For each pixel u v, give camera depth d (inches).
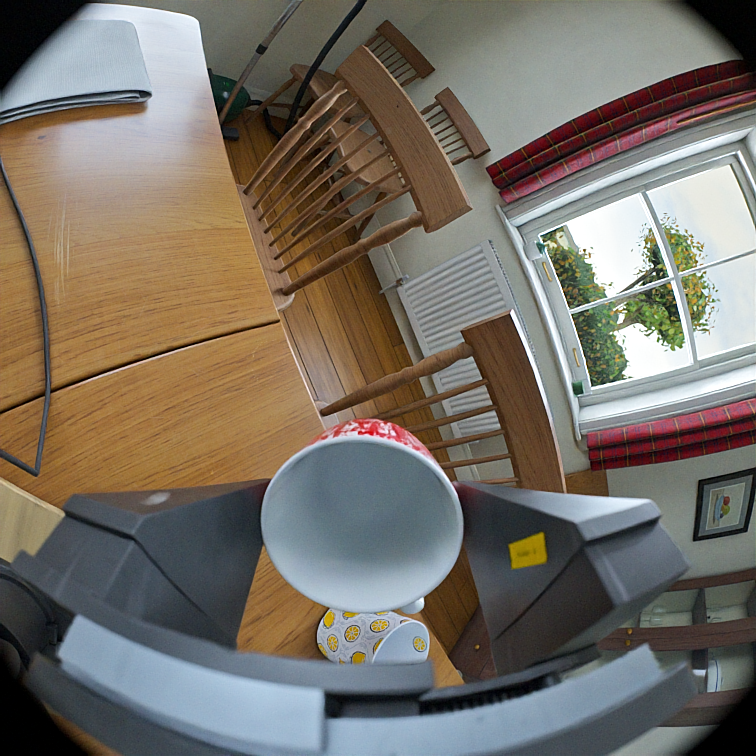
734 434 25.81
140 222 7.50
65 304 5.45
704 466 32.79
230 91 33.75
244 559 3.33
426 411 66.47
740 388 26.14
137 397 6.94
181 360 8.21
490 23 28.09
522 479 18.70
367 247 20.40
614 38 18.17
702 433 29.10
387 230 19.04
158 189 8.04
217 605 2.39
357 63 14.53
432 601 53.30
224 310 9.67
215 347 9.18
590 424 46.04
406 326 64.69
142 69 6.25
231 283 10.05
